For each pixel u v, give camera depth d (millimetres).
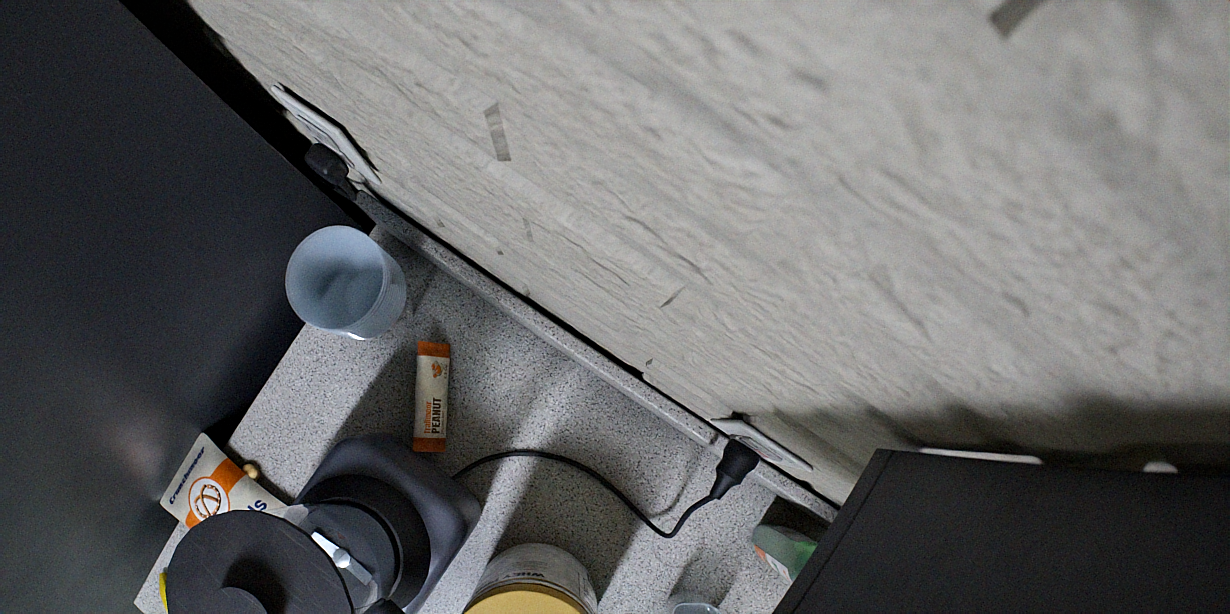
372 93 303
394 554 572
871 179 125
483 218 438
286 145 940
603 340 640
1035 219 98
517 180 295
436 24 186
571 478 761
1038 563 145
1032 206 96
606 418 774
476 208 432
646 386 683
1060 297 111
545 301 652
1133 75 58
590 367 715
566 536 749
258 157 560
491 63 189
